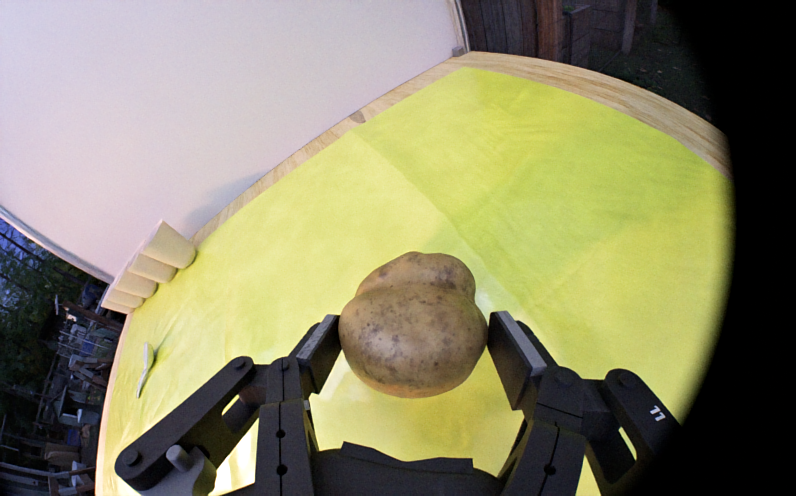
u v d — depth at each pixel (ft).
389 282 0.312
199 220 1.436
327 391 0.373
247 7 0.666
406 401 0.286
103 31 0.488
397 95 1.025
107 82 0.659
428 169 0.593
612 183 0.213
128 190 1.101
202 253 1.182
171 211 1.315
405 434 0.246
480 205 0.430
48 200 0.874
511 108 0.515
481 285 0.331
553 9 0.863
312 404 0.365
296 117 1.123
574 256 0.233
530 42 1.404
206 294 0.880
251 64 0.865
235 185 1.326
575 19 1.141
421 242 0.475
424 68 1.034
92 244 1.264
